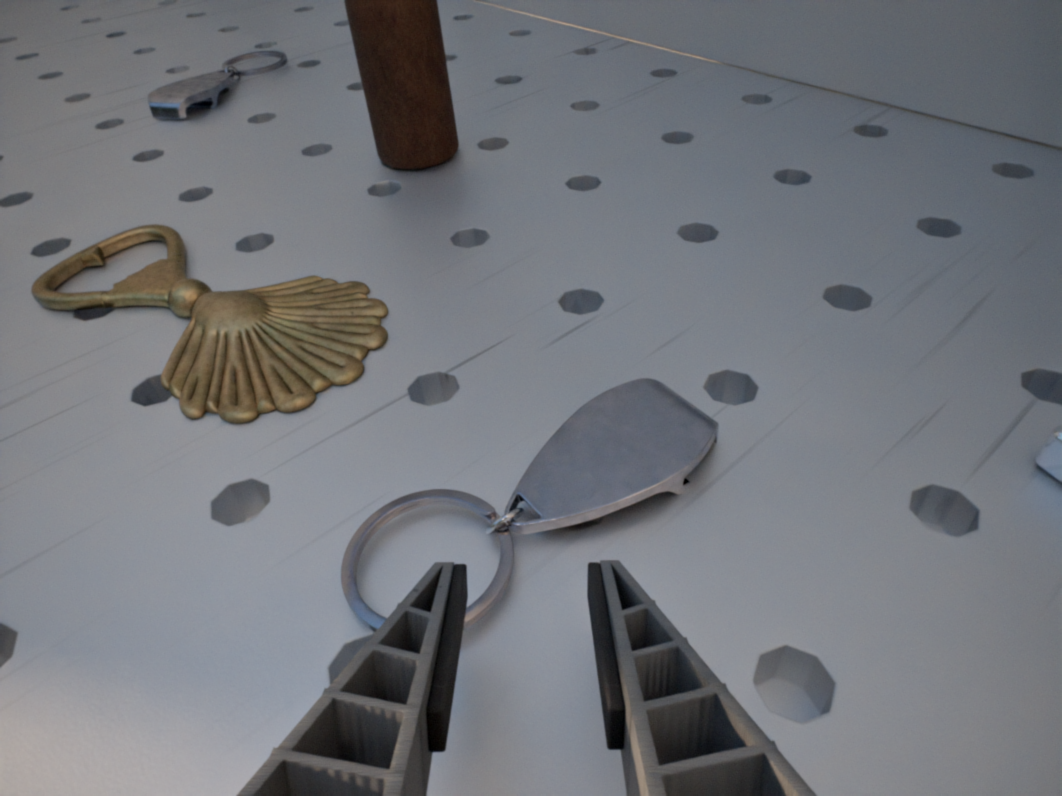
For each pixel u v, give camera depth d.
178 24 0.435
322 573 0.135
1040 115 0.242
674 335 0.181
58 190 0.269
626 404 0.152
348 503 0.147
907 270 0.196
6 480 0.158
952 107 0.261
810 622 0.121
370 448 0.158
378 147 0.261
